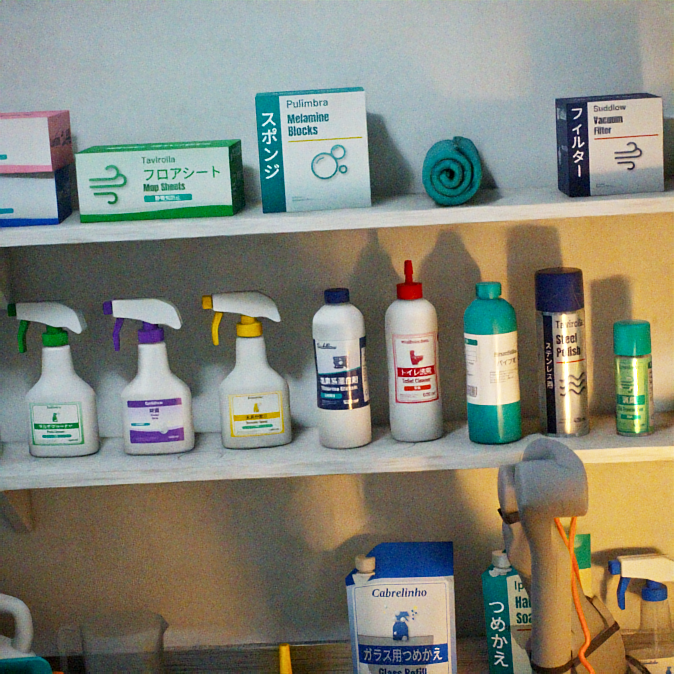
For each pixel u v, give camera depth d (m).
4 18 2.700
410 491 2.794
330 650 2.823
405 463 2.581
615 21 2.663
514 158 2.702
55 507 2.822
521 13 2.666
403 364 2.637
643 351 2.599
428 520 2.800
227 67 2.697
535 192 2.634
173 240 2.744
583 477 2.188
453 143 2.626
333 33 2.682
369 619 2.745
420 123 2.699
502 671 2.736
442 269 2.734
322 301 2.750
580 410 2.634
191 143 2.634
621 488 2.779
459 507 2.795
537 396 2.761
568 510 2.195
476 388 2.611
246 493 2.806
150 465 2.617
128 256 2.751
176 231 2.539
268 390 2.660
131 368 2.780
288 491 2.802
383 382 2.767
